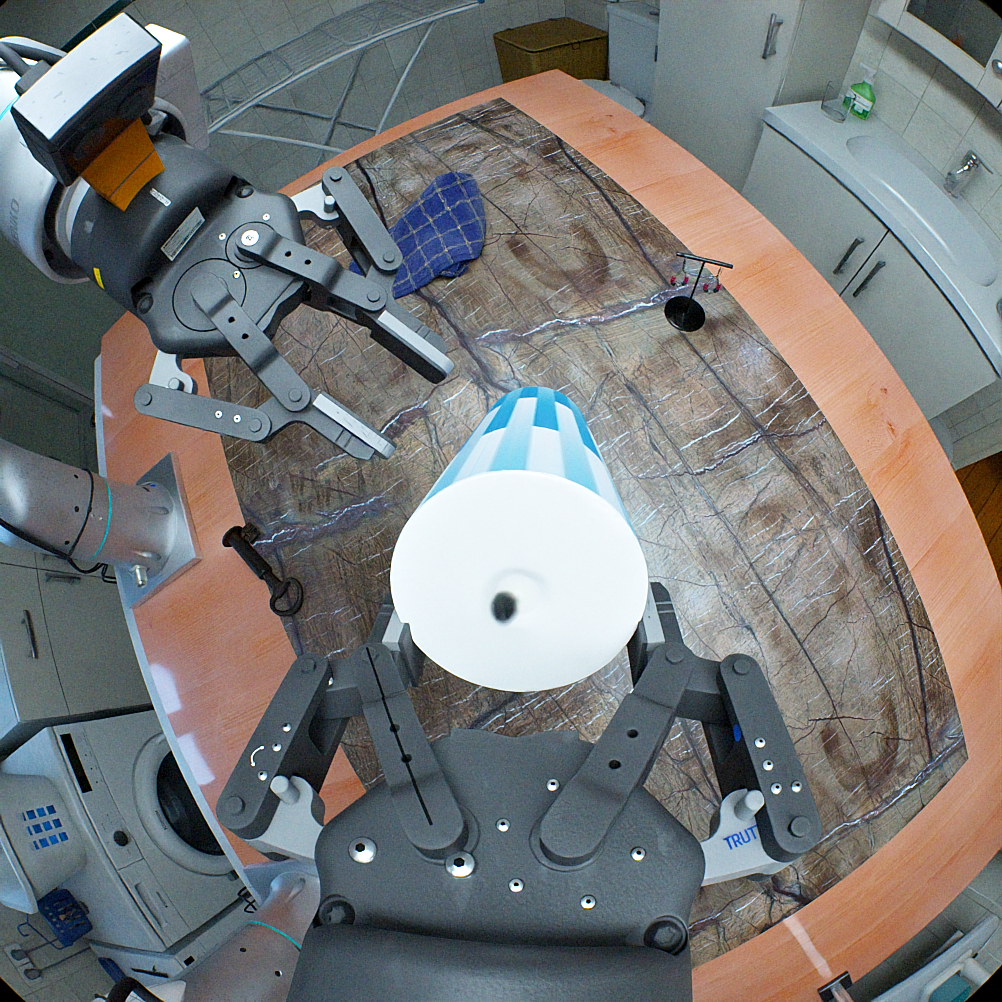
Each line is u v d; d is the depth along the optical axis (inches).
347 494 22.05
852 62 21.84
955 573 16.20
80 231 4.10
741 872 2.50
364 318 6.96
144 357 27.57
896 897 11.72
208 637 21.65
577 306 22.55
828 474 18.72
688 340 21.27
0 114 2.18
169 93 4.35
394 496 21.66
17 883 13.73
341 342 24.21
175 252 5.19
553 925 2.21
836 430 19.18
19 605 29.01
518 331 22.68
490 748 3.73
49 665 29.65
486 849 2.84
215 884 28.81
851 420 19.14
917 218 26.43
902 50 15.23
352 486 22.11
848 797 14.75
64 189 3.69
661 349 21.37
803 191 29.80
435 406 22.39
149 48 2.06
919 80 16.40
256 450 23.53
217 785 19.63
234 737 20.17
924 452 17.97
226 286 5.70
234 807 2.97
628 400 21.03
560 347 22.14
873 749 15.12
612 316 22.14
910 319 26.80
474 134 27.32
